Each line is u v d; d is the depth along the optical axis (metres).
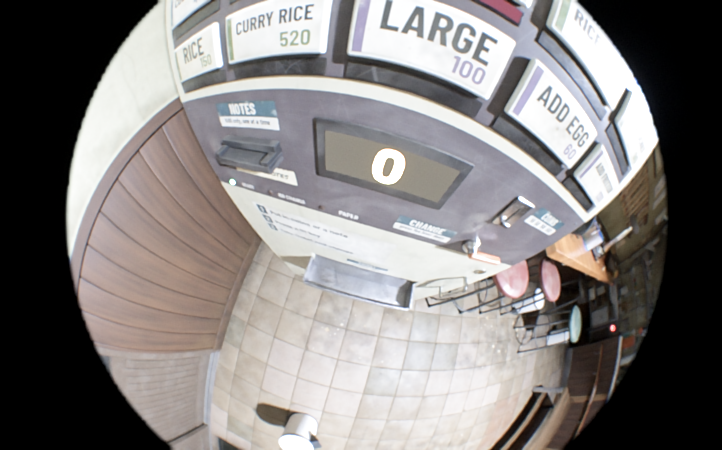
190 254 0.453
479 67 0.062
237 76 0.092
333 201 0.234
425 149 0.134
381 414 0.585
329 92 0.111
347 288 0.504
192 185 0.416
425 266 0.353
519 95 0.064
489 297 1.090
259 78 0.100
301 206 0.266
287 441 0.256
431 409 0.606
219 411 0.314
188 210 0.420
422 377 0.748
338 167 0.175
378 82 0.097
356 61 0.085
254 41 0.063
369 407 0.611
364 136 0.138
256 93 0.113
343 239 0.330
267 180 0.227
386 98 0.108
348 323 0.897
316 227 0.315
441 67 0.072
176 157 0.304
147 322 0.166
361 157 0.158
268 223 0.367
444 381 0.730
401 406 0.625
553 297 0.518
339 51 0.080
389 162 0.155
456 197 0.173
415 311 0.990
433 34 0.055
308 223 0.310
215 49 0.058
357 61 0.085
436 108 0.104
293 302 0.903
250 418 0.383
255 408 0.450
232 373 0.546
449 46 0.058
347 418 0.548
